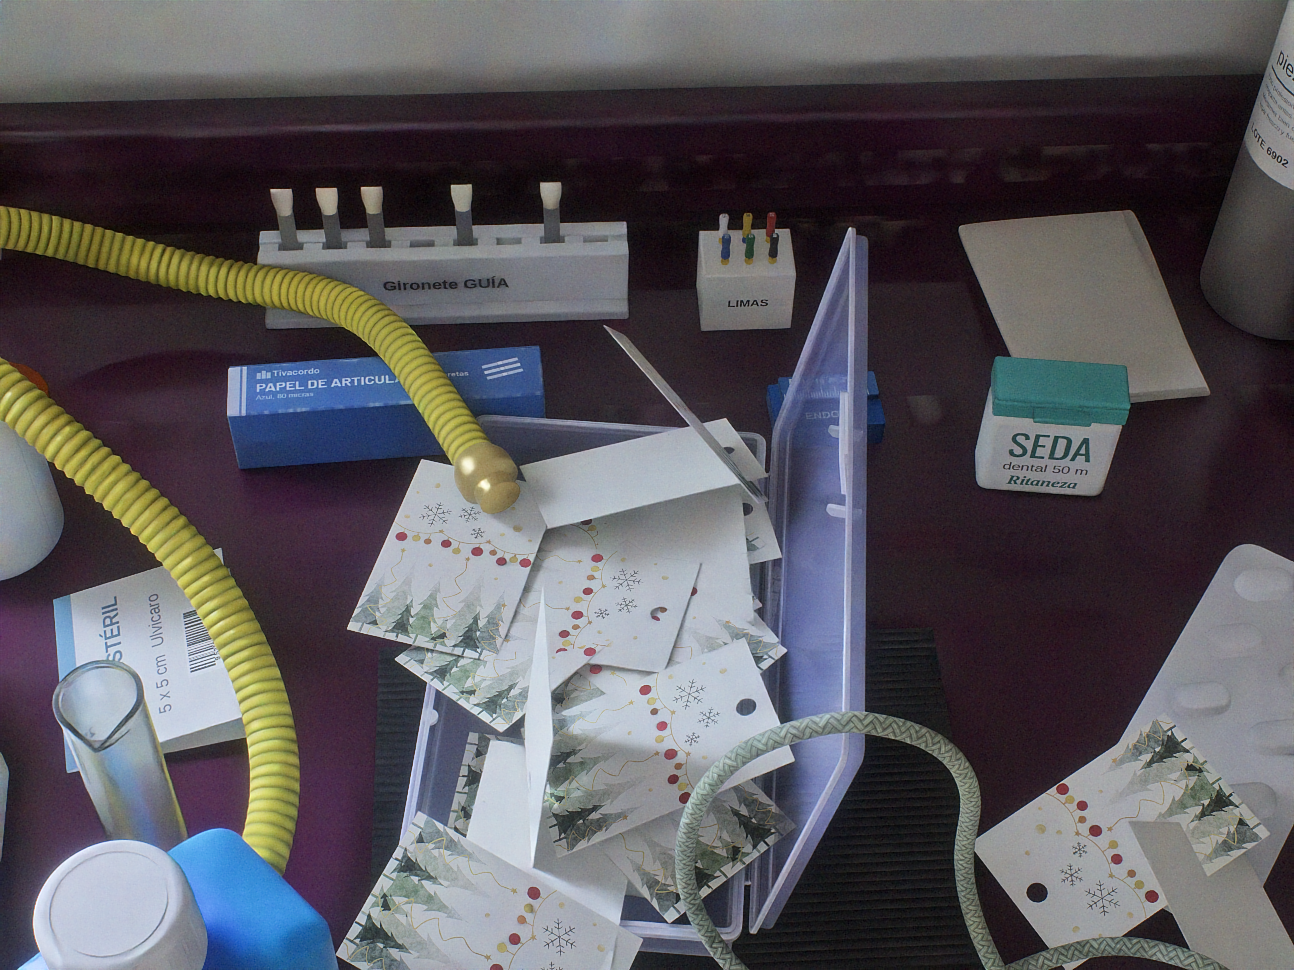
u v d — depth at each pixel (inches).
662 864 23.32
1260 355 30.08
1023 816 24.56
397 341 27.52
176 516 24.38
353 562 27.33
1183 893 23.24
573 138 30.54
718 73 31.46
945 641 26.66
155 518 24.22
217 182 30.83
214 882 17.99
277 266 29.38
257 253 31.11
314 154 30.50
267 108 30.29
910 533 27.81
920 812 24.81
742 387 29.49
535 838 22.82
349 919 23.94
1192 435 29.04
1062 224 31.34
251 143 30.27
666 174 31.22
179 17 30.06
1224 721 25.90
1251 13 31.14
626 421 29.03
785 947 23.62
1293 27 26.74
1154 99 30.80
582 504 26.08
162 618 26.28
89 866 16.68
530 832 23.49
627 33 30.75
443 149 30.57
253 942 17.60
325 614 26.77
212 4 29.91
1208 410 29.36
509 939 22.39
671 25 30.68
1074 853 24.20
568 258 29.58
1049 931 23.77
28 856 24.40
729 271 29.36
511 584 25.77
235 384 27.78
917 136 30.91
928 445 28.84
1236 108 30.87
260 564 27.28
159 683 25.67
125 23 30.09
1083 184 31.89
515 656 24.99
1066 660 26.49
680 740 23.70
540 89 31.51
